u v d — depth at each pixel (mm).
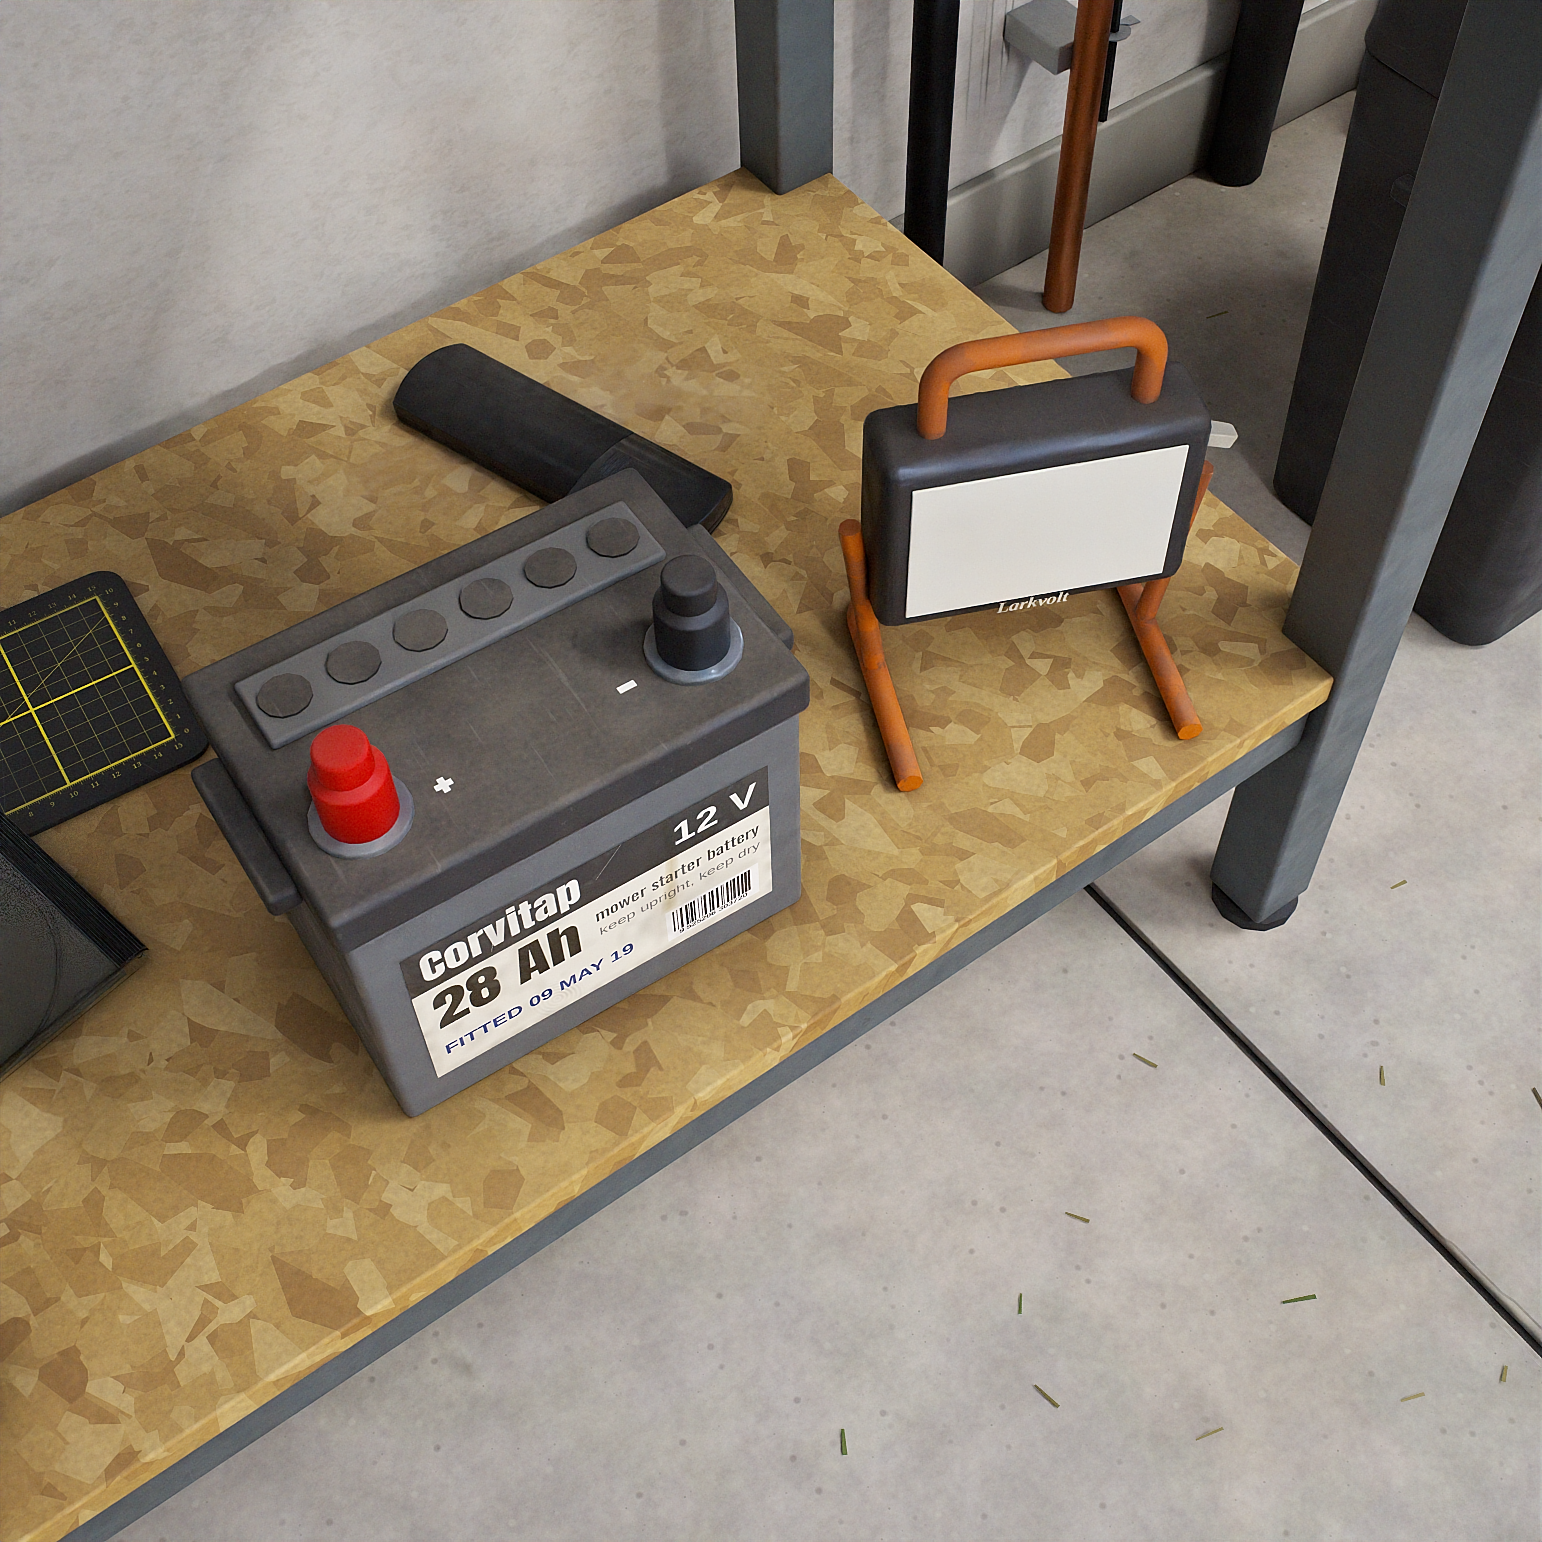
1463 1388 952
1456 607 1195
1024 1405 951
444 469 1008
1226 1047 1061
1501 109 676
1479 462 1114
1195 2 1371
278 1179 782
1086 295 1412
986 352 767
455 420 1009
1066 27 1247
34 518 994
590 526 762
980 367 770
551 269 1096
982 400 809
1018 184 1367
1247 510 1288
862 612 877
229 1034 820
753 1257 997
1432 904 1110
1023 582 855
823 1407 953
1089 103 1259
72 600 957
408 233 1089
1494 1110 1036
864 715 910
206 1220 772
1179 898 1116
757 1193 1018
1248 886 1076
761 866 809
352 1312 750
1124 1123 1036
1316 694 917
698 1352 970
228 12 935
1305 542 1270
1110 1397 953
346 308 1098
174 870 868
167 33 924
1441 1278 984
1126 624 939
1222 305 1403
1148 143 1427
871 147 1270
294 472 1009
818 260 1096
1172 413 802
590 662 729
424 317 1075
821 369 1045
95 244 975
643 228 1115
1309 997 1077
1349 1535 913
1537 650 1215
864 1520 922
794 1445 942
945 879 857
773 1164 1027
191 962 841
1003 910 863
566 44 1068
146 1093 805
